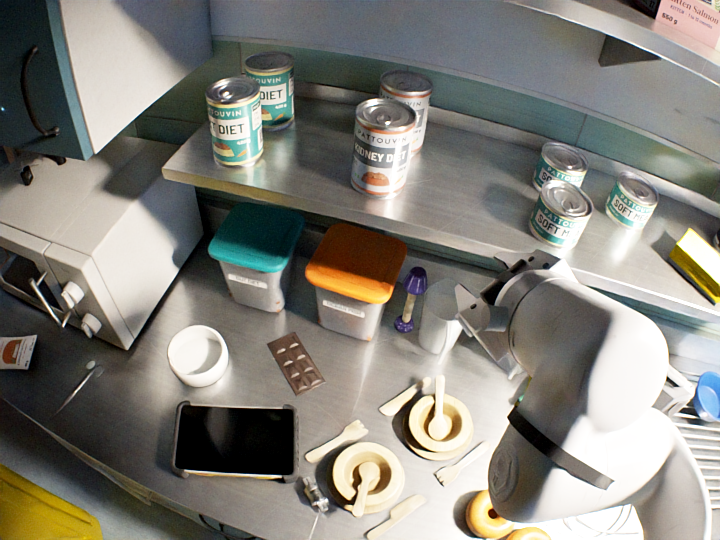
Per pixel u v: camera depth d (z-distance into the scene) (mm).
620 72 579
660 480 237
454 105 719
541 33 582
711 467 713
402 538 674
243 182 609
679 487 220
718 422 818
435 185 634
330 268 824
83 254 674
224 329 920
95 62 476
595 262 562
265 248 843
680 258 560
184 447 712
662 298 536
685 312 539
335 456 755
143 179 803
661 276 557
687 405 853
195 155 645
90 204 751
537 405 250
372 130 532
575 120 667
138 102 600
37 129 459
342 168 643
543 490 230
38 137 519
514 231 586
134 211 765
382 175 578
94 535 1215
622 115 629
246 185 606
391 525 682
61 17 386
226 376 851
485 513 673
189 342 883
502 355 370
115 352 854
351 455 735
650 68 553
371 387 863
